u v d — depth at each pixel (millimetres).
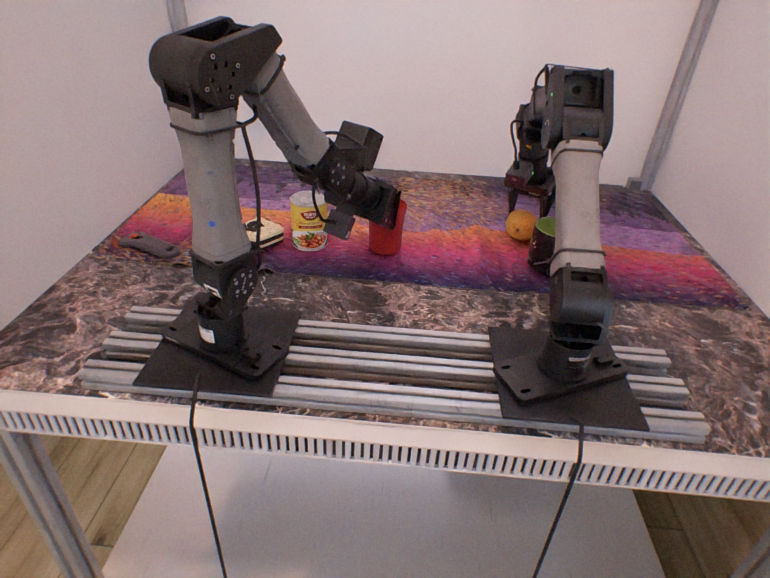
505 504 1317
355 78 1345
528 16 1238
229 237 648
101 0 997
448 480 1369
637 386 725
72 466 1620
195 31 575
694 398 753
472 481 1370
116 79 1065
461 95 1348
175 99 571
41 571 1354
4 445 801
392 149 1440
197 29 576
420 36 1279
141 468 1624
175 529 1224
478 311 909
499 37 1268
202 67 518
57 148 904
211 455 1401
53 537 939
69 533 942
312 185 779
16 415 688
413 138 1419
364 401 685
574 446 672
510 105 1353
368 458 683
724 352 845
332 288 949
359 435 671
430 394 694
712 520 1565
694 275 1047
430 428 686
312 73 1346
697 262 1093
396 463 685
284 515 1265
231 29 604
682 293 988
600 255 677
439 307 914
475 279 993
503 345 777
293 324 797
